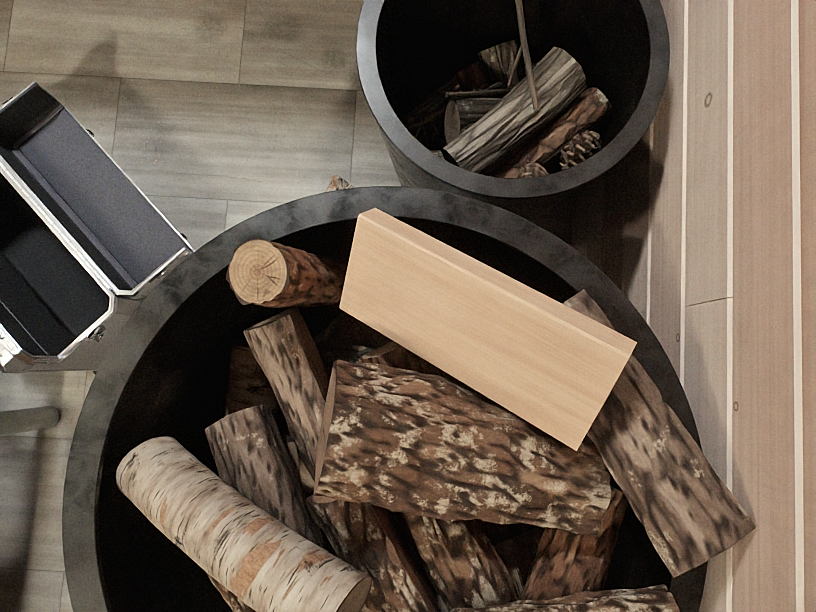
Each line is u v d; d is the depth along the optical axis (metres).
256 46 1.476
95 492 0.683
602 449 0.660
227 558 0.630
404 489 0.622
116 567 0.741
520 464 0.656
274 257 0.653
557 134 0.938
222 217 1.431
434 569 0.712
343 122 1.456
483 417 0.659
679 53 0.851
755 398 0.611
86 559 0.676
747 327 0.633
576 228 1.376
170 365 0.819
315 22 1.483
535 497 0.647
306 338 0.793
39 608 1.339
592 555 0.709
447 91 1.042
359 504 0.687
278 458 0.769
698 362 0.739
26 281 1.372
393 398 0.644
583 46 1.010
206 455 0.976
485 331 0.642
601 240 1.175
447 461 0.633
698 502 0.605
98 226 1.228
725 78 0.712
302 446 0.791
